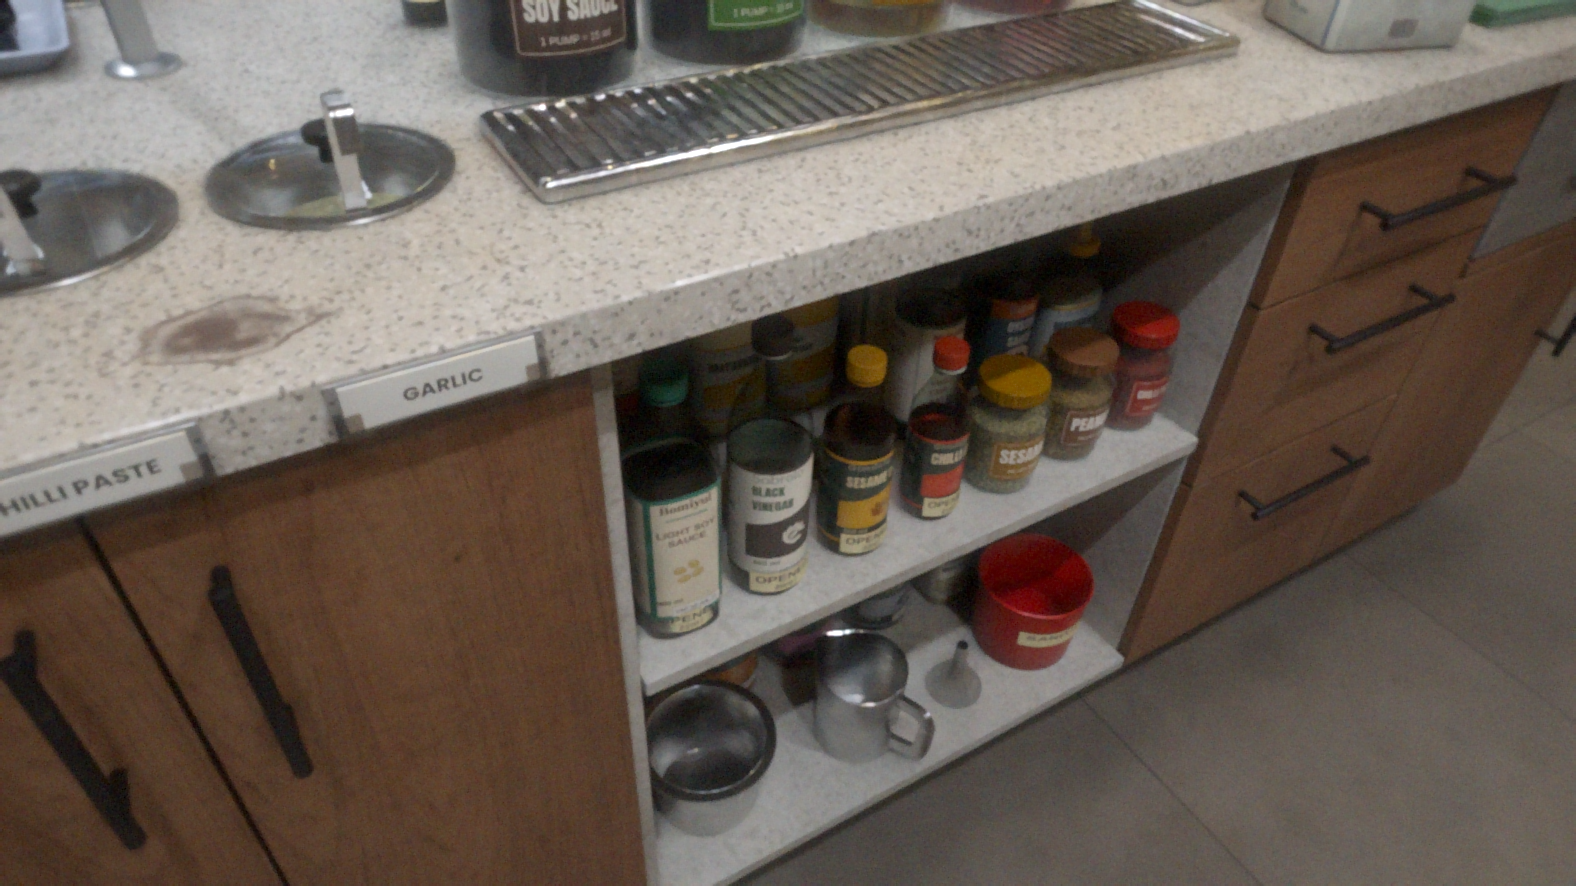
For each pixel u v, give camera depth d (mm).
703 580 872
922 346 1042
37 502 475
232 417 507
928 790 1357
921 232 687
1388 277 1145
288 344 543
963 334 1132
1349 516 1537
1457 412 1527
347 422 536
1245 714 1470
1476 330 1378
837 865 1272
